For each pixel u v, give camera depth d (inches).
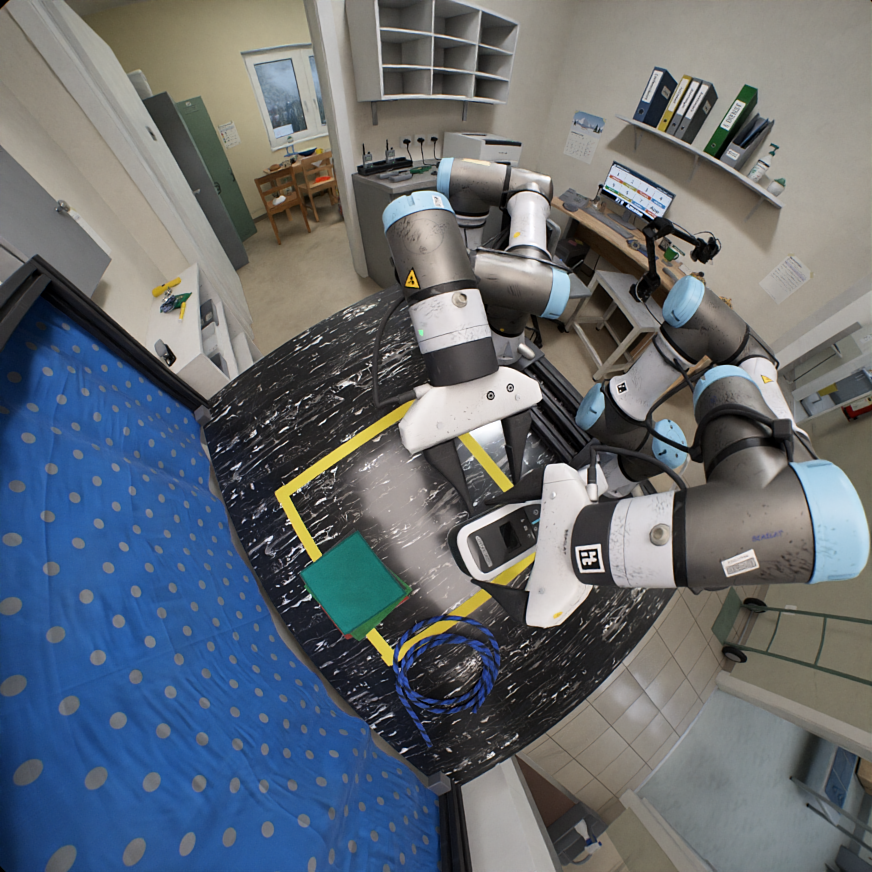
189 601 10.15
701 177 29.34
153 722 3.69
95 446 8.08
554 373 25.39
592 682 15.64
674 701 32.58
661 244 49.54
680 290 8.41
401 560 19.93
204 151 42.96
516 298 10.29
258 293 74.69
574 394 24.63
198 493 17.47
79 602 3.93
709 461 4.60
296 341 27.31
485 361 8.18
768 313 34.51
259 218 100.23
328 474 22.14
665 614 42.73
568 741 31.77
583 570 5.92
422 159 48.84
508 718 14.64
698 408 5.80
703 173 28.27
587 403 16.89
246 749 5.73
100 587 5.11
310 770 7.22
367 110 30.39
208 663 8.50
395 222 6.69
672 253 45.67
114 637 4.59
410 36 16.17
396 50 20.02
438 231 6.65
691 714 29.95
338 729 11.94
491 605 18.80
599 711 34.45
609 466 19.42
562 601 6.28
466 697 15.29
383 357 26.62
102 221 14.52
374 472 22.40
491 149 41.03
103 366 10.14
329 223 93.44
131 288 21.19
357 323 28.31
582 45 22.03
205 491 19.50
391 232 7.00
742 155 16.98
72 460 6.08
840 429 39.10
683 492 4.58
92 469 7.26
